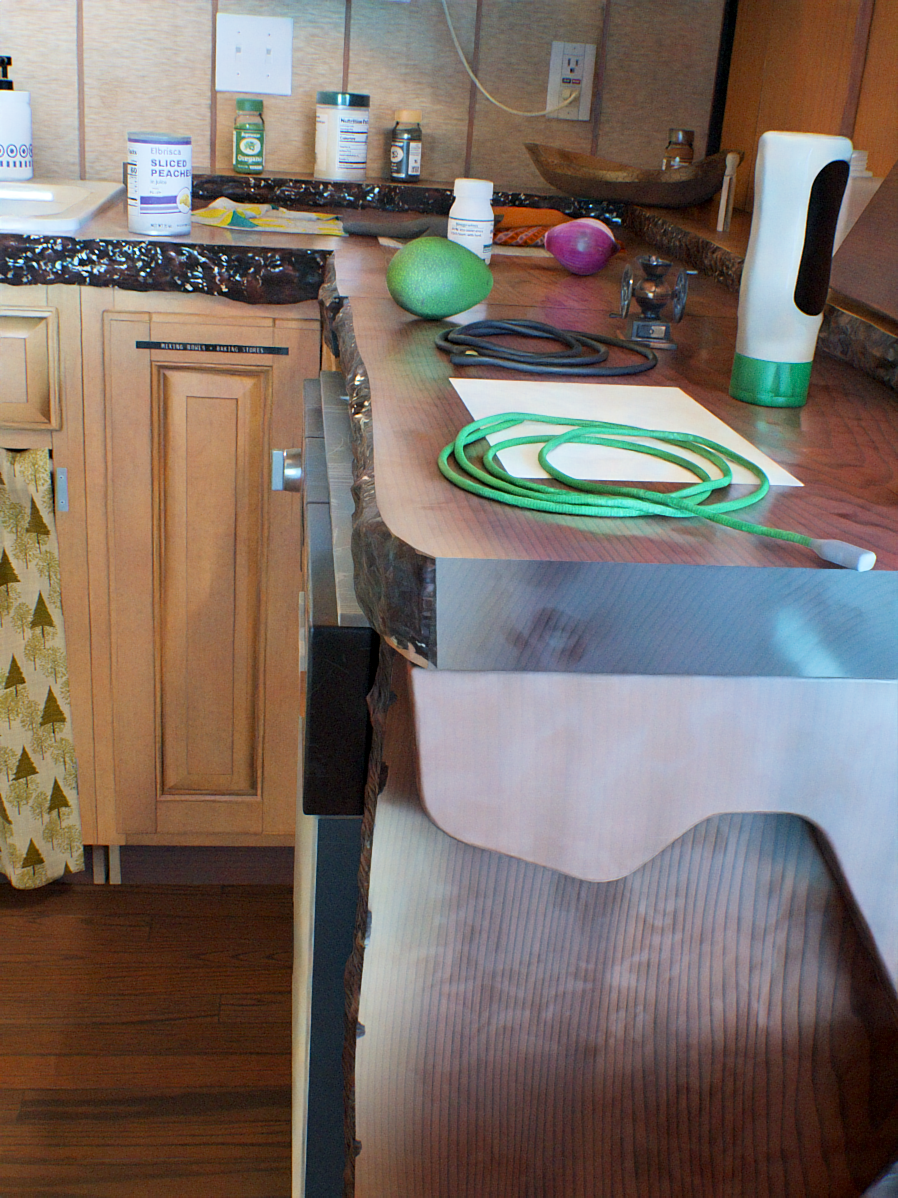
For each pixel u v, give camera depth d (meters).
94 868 1.912
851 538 0.653
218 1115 1.514
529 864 0.703
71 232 1.527
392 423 0.799
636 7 2.045
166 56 2.001
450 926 0.712
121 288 1.531
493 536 0.616
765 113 1.931
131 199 1.546
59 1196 1.386
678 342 1.127
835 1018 0.767
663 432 0.791
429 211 2.001
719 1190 0.810
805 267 0.876
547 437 0.777
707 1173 0.803
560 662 0.611
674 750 0.640
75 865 1.814
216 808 1.786
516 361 0.991
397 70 2.044
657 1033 0.756
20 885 1.773
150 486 1.608
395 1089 0.752
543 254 1.618
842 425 0.882
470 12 2.023
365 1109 0.755
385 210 1.995
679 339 1.141
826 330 1.132
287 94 2.035
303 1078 0.828
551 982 0.734
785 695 0.635
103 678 1.718
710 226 1.721
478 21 2.035
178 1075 1.570
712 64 2.089
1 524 1.628
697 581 0.603
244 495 1.630
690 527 0.650
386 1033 0.735
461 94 2.068
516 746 0.630
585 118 2.076
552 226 1.697
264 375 1.582
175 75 2.013
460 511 0.648
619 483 0.713
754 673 0.624
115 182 2.062
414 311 1.124
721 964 0.742
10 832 1.745
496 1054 0.749
